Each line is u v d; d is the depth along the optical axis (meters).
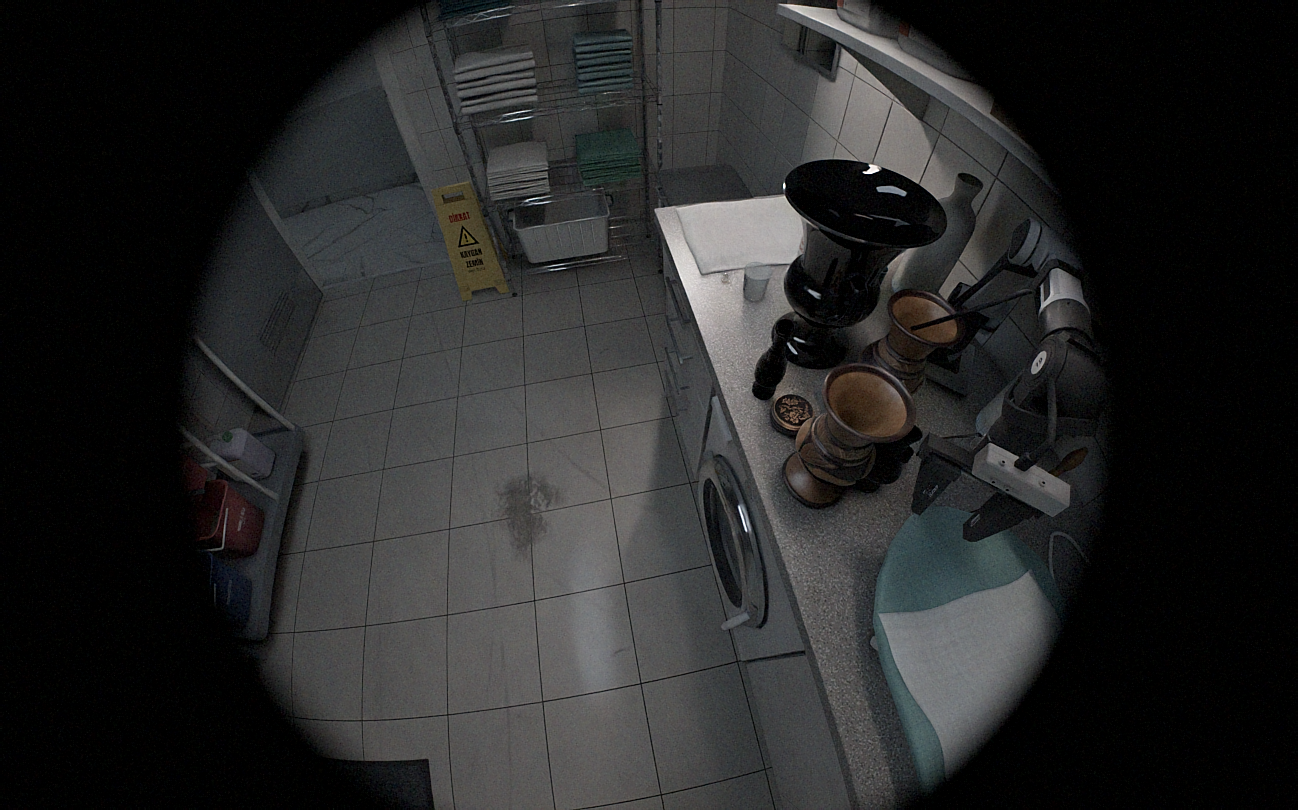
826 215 0.691
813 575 0.602
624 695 1.269
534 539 1.562
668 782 1.128
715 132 2.147
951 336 0.559
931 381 0.790
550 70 1.757
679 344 1.345
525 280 2.401
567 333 2.151
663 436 1.792
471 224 2.063
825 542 0.628
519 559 1.522
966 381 0.773
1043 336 0.345
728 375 0.813
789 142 1.477
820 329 0.783
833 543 0.626
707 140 2.179
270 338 1.912
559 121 1.959
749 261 0.997
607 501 1.637
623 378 1.975
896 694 0.447
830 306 0.679
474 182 1.757
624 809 1.089
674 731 1.207
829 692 0.515
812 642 0.551
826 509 0.657
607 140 1.911
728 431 0.908
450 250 2.125
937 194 0.878
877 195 0.654
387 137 2.860
